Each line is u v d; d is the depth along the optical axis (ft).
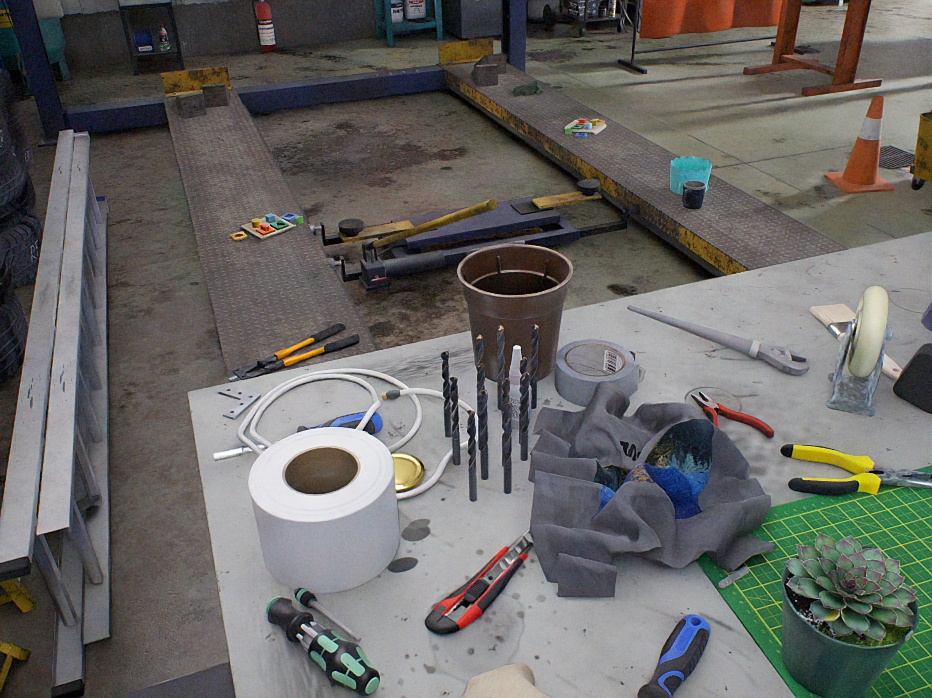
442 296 10.992
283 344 8.942
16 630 6.459
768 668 2.553
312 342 8.908
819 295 4.575
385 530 2.864
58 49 20.521
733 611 2.735
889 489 3.211
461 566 2.941
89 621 6.395
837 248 10.656
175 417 8.818
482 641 2.665
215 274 10.425
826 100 18.439
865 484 3.171
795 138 16.230
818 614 2.289
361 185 14.562
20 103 19.820
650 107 18.253
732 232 11.148
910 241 5.141
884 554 2.925
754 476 3.312
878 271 4.805
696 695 2.480
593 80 20.341
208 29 23.477
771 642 2.621
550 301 3.648
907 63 21.166
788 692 2.480
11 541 5.422
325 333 8.988
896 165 14.801
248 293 9.967
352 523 2.717
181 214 13.625
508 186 14.356
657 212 11.927
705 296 4.594
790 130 16.664
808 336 4.210
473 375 3.977
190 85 18.012
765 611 2.725
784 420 3.620
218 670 5.468
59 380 7.213
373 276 10.872
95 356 9.714
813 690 2.448
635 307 4.255
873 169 13.786
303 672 2.580
